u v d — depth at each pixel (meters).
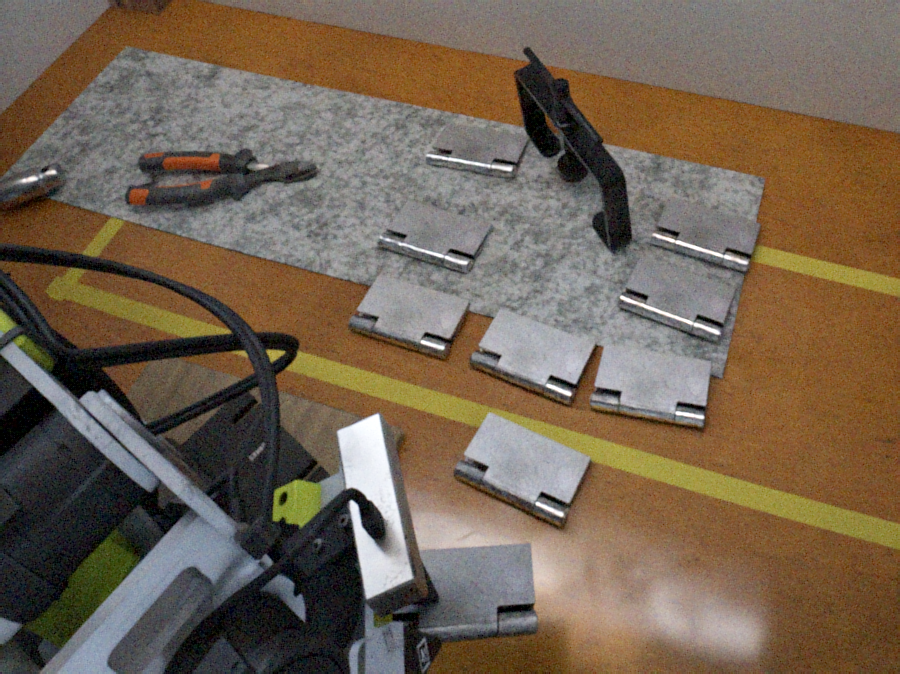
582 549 0.692
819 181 0.937
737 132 0.988
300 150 0.990
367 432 0.461
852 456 0.736
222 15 1.165
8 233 0.925
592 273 0.864
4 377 0.384
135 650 0.369
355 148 0.989
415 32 1.103
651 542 0.694
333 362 0.811
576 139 0.839
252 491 0.708
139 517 0.411
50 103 1.060
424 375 0.800
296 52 1.109
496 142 0.975
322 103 1.040
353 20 1.121
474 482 0.721
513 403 0.778
